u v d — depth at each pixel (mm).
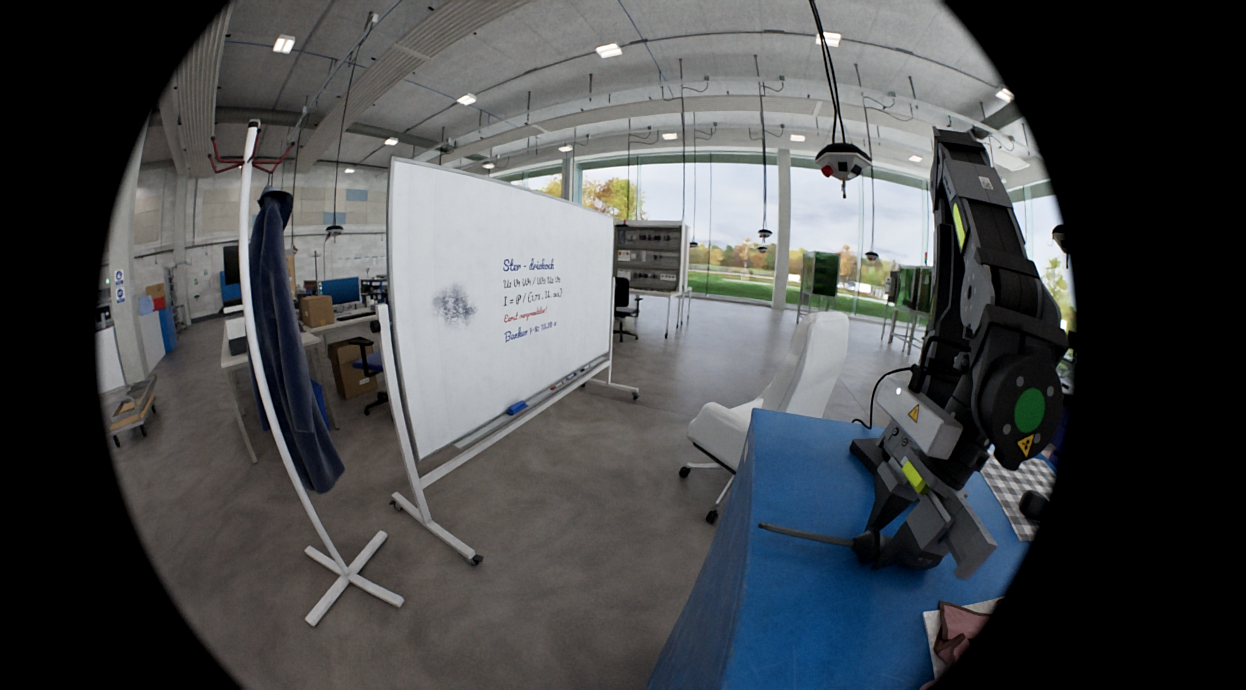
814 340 988
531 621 857
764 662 114
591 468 1852
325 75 4457
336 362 2339
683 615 558
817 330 987
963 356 124
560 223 1861
